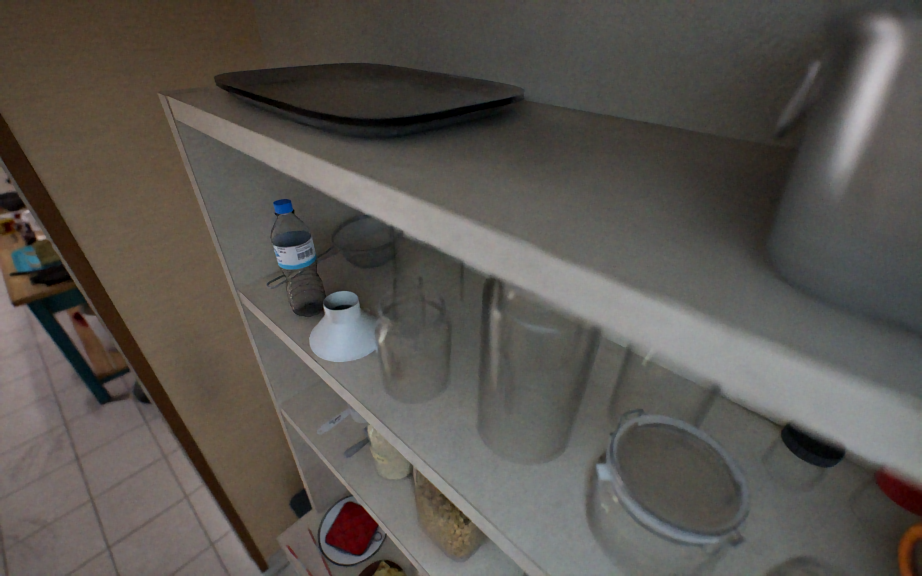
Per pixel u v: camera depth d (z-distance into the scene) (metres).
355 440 0.906
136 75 0.899
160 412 1.337
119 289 1.039
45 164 0.851
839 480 0.486
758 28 0.402
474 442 0.518
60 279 2.249
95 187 0.925
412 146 0.400
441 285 0.806
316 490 1.225
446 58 0.673
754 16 0.400
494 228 0.256
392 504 0.792
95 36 0.830
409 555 0.729
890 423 0.155
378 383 0.596
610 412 0.561
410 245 0.936
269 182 0.749
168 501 2.193
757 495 0.469
